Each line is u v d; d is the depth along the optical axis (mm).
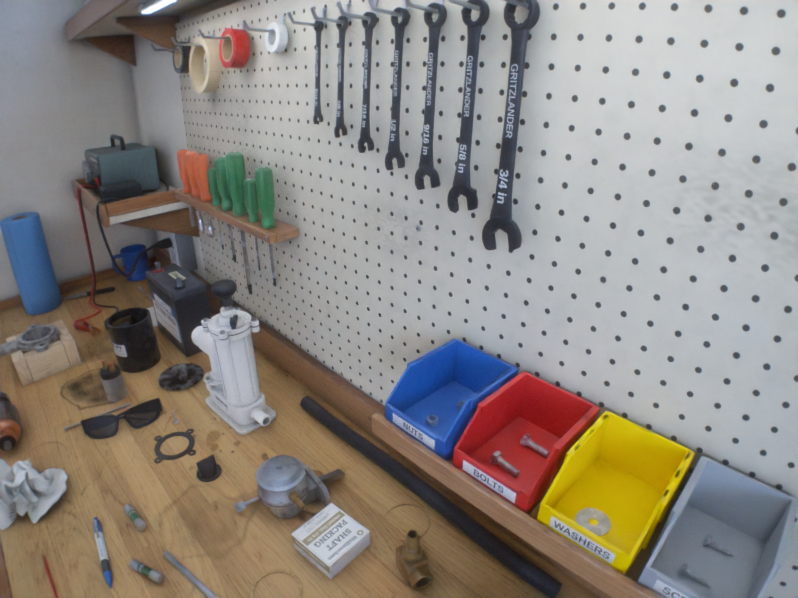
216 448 772
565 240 436
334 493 698
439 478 461
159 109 1168
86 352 1021
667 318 386
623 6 332
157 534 605
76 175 1256
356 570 579
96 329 1103
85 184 1261
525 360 513
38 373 905
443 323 589
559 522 377
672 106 333
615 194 388
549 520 385
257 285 950
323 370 874
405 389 525
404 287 622
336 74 593
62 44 1106
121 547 577
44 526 586
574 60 376
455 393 568
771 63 273
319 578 566
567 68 383
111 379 848
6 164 1103
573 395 470
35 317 1163
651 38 326
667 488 355
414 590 555
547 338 483
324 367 883
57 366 935
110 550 570
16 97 1067
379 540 624
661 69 329
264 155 782
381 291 659
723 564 342
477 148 475
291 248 805
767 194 303
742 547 355
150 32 907
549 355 488
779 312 318
